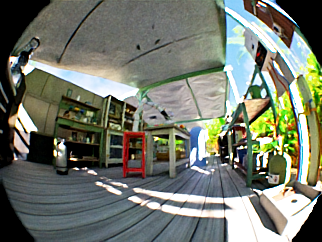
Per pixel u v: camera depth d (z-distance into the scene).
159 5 0.765
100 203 0.542
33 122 0.900
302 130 0.266
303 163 0.213
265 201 0.292
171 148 1.546
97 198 0.606
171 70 2.973
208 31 1.321
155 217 0.471
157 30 1.323
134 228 0.350
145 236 0.297
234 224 0.283
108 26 0.994
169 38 1.566
